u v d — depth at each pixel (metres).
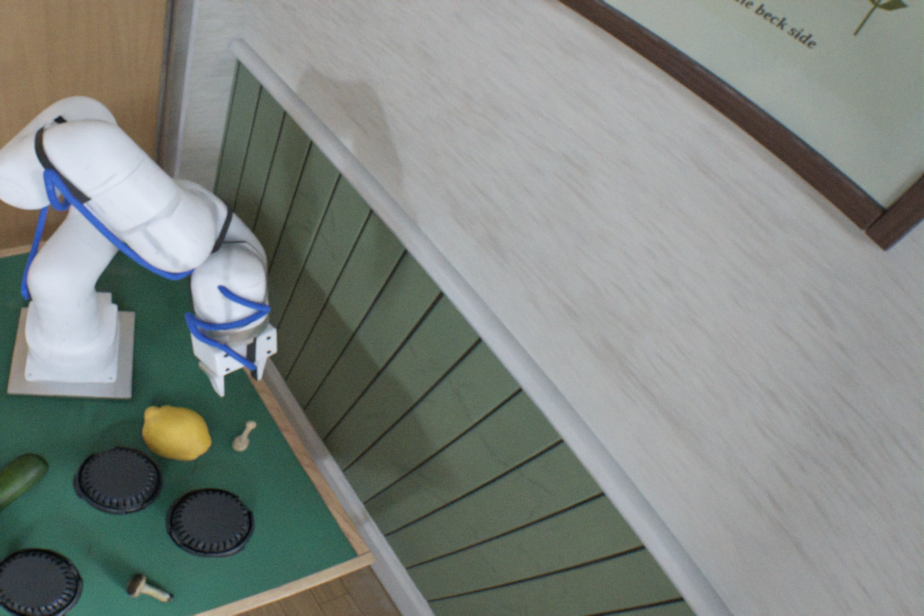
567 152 0.680
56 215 1.630
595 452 0.690
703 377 0.561
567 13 0.629
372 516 1.312
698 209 0.544
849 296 0.413
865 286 0.399
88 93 1.366
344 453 1.371
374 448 1.237
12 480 0.789
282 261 1.424
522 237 0.775
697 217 0.546
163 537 0.791
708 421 0.557
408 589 1.204
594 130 0.639
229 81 1.421
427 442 1.055
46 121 0.692
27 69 1.260
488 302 0.858
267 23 1.226
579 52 0.630
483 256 0.849
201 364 0.774
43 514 0.798
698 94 0.498
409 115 0.922
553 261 0.735
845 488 0.409
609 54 0.597
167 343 1.037
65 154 0.595
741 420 0.520
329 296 1.269
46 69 1.278
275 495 0.852
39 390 0.934
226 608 0.718
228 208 0.730
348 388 1.284
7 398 0.931
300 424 1.525
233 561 0.771
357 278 1.152
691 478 0.579
